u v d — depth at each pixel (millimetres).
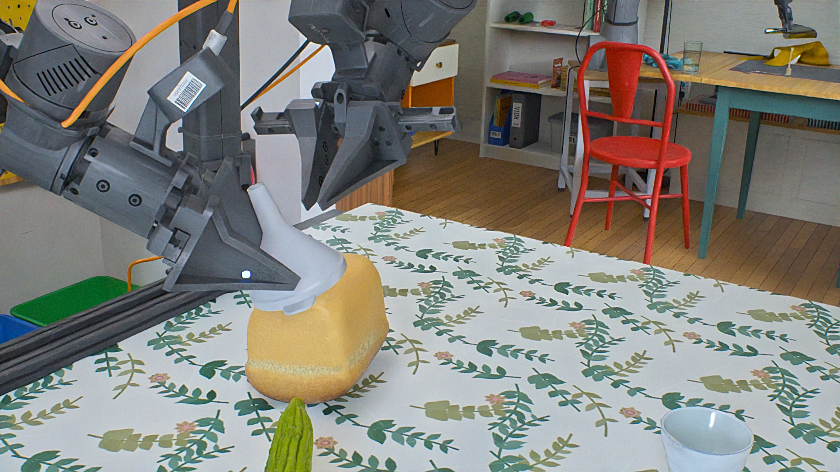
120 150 575
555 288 1128
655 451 788
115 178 571
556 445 793
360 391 871
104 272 2354
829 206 4253
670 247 3917
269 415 825
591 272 1183
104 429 793
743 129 4373
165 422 808
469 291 1111
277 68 1872
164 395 852
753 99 3522
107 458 752
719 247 3937
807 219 4327
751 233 4129
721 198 4518
